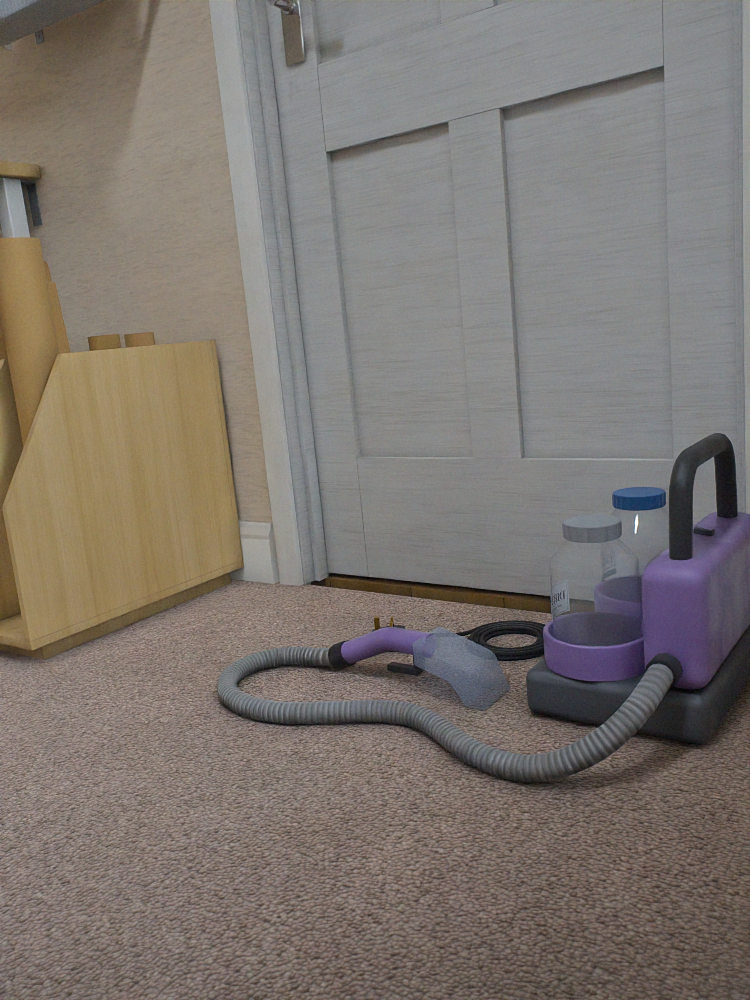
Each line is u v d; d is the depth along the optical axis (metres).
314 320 1.612
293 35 1.503
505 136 1.344
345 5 1.455
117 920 0.746
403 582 1.638
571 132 1.286
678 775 0.886
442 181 1.420
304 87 1.518
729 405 1.226
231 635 1.435
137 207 1.732
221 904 0.753
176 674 1.288
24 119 1.870
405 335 1.522
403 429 1.567
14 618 1.495
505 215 1.357
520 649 1.223
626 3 1.194
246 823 0.874
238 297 1.630
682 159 1.194
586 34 1.232
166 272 1.725
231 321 1.653
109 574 1.480
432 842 0.812
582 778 0.897
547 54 1.269
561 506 1.406
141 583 1.537
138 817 0.906
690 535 0.928
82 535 1.434
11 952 0.721
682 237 1.215
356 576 1.708
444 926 0.699
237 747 1.038
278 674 1.250
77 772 1.017
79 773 1.014
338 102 1.485
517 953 0.662
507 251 1.367
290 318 1.606
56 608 1.399
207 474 1.656
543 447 1.417
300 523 1.666
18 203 1.855
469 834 0.819
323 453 1.667
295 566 1.677
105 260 1.819
